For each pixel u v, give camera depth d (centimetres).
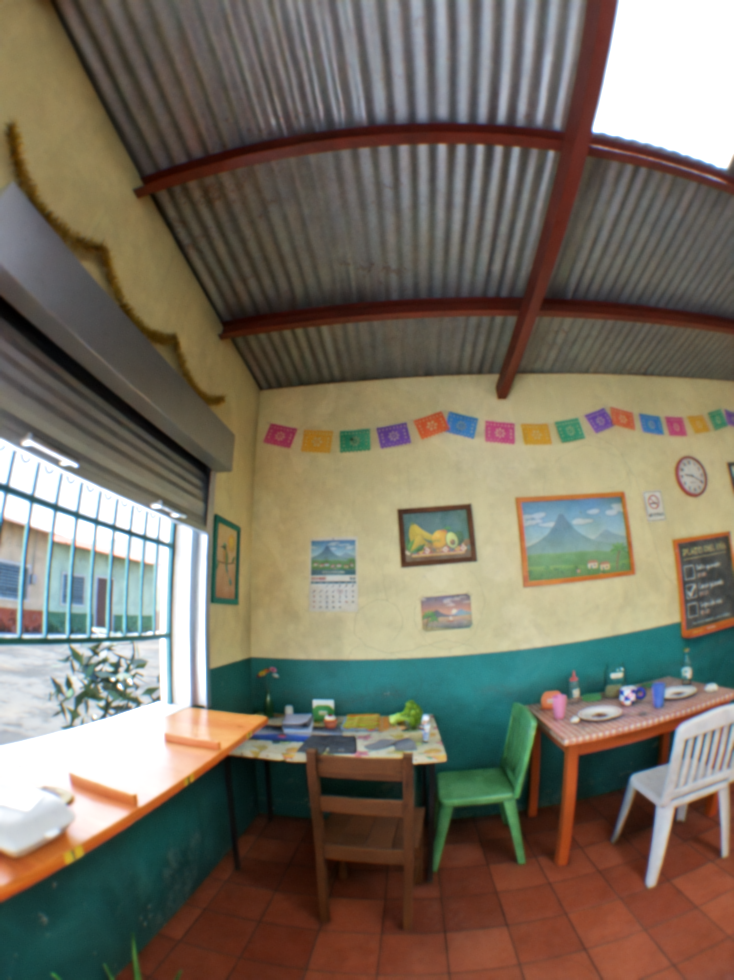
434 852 140.8
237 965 69.6
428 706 214.2
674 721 134.9
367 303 207.0
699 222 126.4
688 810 125.1
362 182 138.5
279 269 183.9
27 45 41.9
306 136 115.1
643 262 160.7
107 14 51.8
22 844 31.3
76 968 38.2
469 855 146.7
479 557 236.6
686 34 46.1
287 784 206.9
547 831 154.7
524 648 217.2
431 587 234.9
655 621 208.7
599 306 196.7
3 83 42.9
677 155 98.2
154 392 122.7
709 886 63.9
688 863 84.7
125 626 132.5
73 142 79.5
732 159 87.1
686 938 44.3
